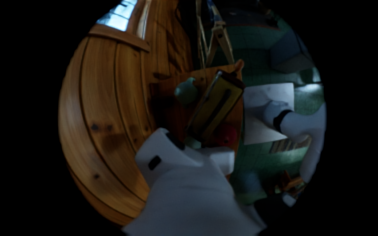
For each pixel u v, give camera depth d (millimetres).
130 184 190
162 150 68
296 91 481
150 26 226
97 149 118
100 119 139
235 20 511
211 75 264
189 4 547
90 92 100
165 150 67
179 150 67
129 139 241
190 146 269
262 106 304
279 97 246
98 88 124
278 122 196
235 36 649
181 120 380
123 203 117
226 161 115
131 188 186
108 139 159
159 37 336
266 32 395
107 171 126
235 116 274
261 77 720
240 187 1382
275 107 235
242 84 128
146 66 302
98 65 102
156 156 65
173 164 61
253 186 1216
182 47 669
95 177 77
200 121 192
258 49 592
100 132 136
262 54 595
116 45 135
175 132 418
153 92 346
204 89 291
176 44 547
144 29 207
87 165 67
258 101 307
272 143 858
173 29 468
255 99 311
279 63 420
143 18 176
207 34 778
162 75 425
